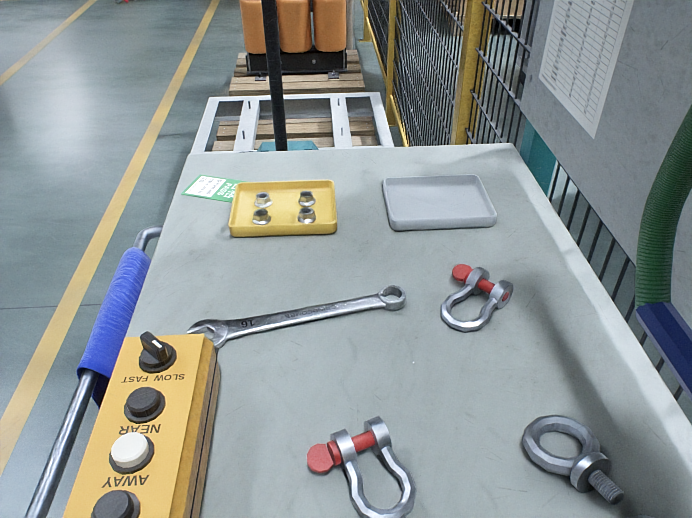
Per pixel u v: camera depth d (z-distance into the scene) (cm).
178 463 34.2
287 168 74.6
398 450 41.3
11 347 171.7
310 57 310.5
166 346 40.8
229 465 40.5
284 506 38.1
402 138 244.4
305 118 266.7
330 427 42.9
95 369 54.0
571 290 55.0
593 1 55.2
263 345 49.7
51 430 148.3
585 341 49.7
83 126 294.6
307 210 64.5
